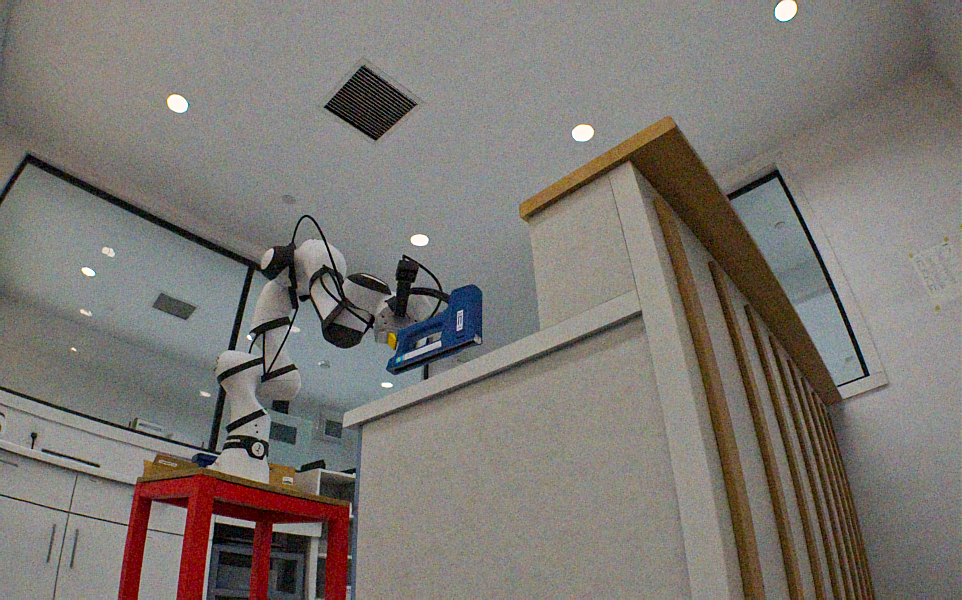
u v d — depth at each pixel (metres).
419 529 0.721
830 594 0.773
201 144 2.438
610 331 0.630
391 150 2.601
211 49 1.968
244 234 3.113
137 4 1.710
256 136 2.437
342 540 1.145
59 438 1.854
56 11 1.636
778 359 1.097
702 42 2.065
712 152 2.664
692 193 0.772
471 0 1.901
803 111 2.381
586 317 0.653
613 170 0.721
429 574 0.669
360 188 2.832
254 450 1.168
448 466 0.733
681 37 2.049
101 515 1.516
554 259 0.736
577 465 0.584
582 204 0.740
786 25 1.950
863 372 1.927
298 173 2.693
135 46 1.880
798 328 1.225
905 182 1.996
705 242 0.885
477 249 3.380
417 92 2.294
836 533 1.003
